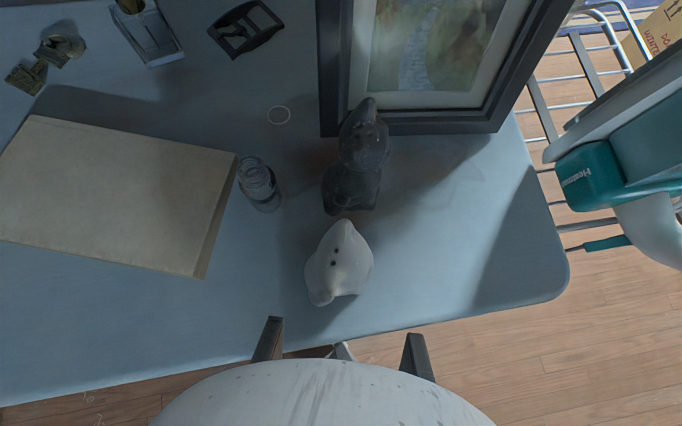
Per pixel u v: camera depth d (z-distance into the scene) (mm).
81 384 233
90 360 237
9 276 250
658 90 212
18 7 320
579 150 277
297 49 324
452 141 304
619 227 1245
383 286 263
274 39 326
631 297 1171
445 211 284
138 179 257
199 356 241
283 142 294
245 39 324
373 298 260
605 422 1050
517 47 233
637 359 1111
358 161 174
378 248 272
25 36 311
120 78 304
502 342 1103
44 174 253
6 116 287
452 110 280
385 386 53
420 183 290
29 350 237
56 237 237
